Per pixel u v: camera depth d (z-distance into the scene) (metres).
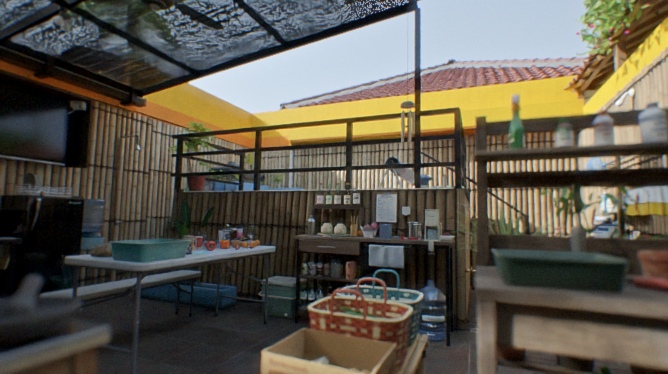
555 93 5.903
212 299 3.845
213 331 3.087
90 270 4.456
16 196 3.658
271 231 4.138
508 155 1.303
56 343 0.621
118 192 5.057
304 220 3.973
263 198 4.193
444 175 3.610
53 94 4.289
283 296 3.561
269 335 3.011
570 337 0.868
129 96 5.063
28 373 0.599
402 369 1.468
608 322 0.842
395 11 3.769
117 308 3.774
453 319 3.273
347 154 3.823
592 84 5.716
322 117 7.558
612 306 0.827
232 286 4.041
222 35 4.089
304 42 4.177
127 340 2.826
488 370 0.918
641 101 3.501
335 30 4.030
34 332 0.624
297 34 4.195
